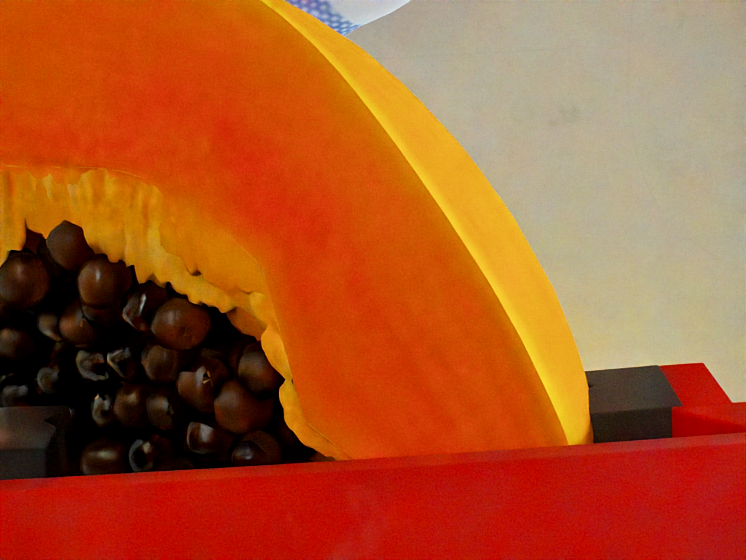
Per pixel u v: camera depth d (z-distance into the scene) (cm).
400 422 16.9
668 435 17.4
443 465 13.5
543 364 16.4
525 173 37.0
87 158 18.8
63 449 18.4
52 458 17.6
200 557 12.1
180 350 19.1
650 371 18.5
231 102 17.8
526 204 37.7
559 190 37.3
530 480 13.1
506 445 16.4
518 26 34.2
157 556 12.2
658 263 38.7
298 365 17.5
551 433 16.1
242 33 17.7
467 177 18.2
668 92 35.2
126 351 19.6
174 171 18.2
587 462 13.4
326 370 17.3
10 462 17.3
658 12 33.7
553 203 37.6
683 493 12.7
